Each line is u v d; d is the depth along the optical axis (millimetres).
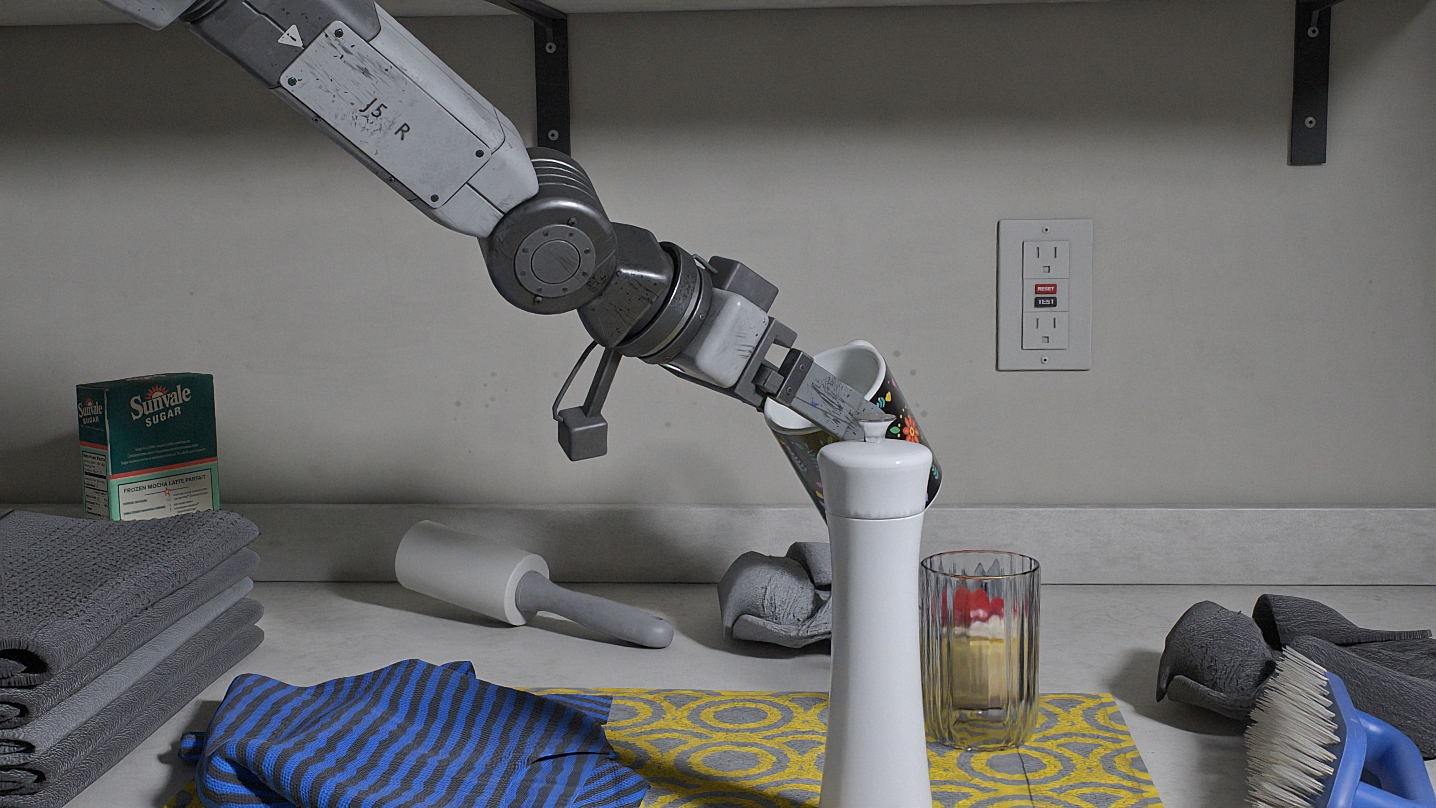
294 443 1387
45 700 883
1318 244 1303
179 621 1075
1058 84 1300
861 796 805
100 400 1222
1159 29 1289
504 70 1330
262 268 1368
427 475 1382
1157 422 1332
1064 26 1294
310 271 1365
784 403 999
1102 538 1328
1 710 868
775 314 1342
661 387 1357
